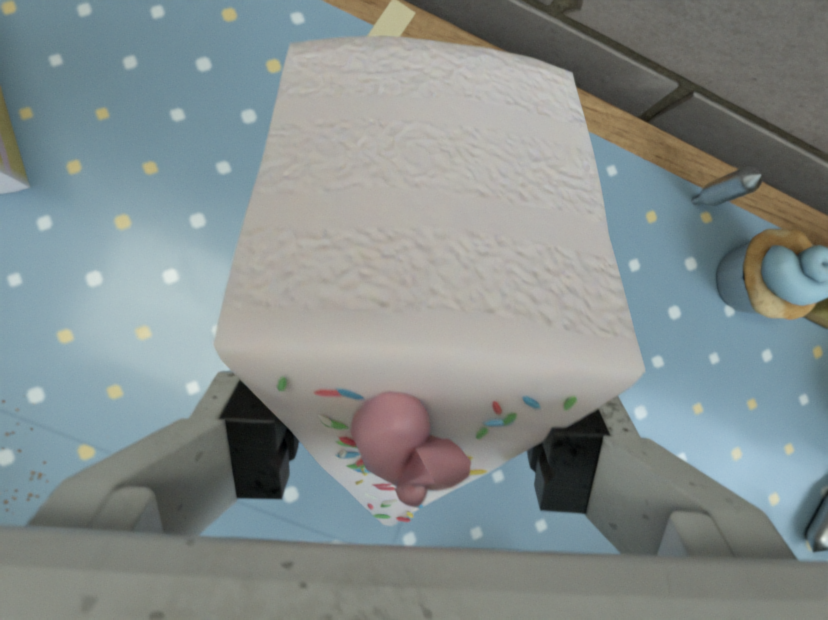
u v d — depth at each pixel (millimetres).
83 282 342
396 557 58
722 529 71
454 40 396
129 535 60
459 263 81
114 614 50
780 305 370
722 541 69
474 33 447
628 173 409
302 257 81
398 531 360
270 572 55
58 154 346
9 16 348
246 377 79
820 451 415
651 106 448
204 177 359
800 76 356
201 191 358
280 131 98
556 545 376
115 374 340
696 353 405
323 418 89
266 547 59
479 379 76
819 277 346
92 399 337
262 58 372
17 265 336
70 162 347
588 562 58
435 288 78
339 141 95
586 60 425
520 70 111
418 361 73
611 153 408
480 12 421
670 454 86
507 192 91
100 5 358
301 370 76
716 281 413
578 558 59
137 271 348
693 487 78
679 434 397
